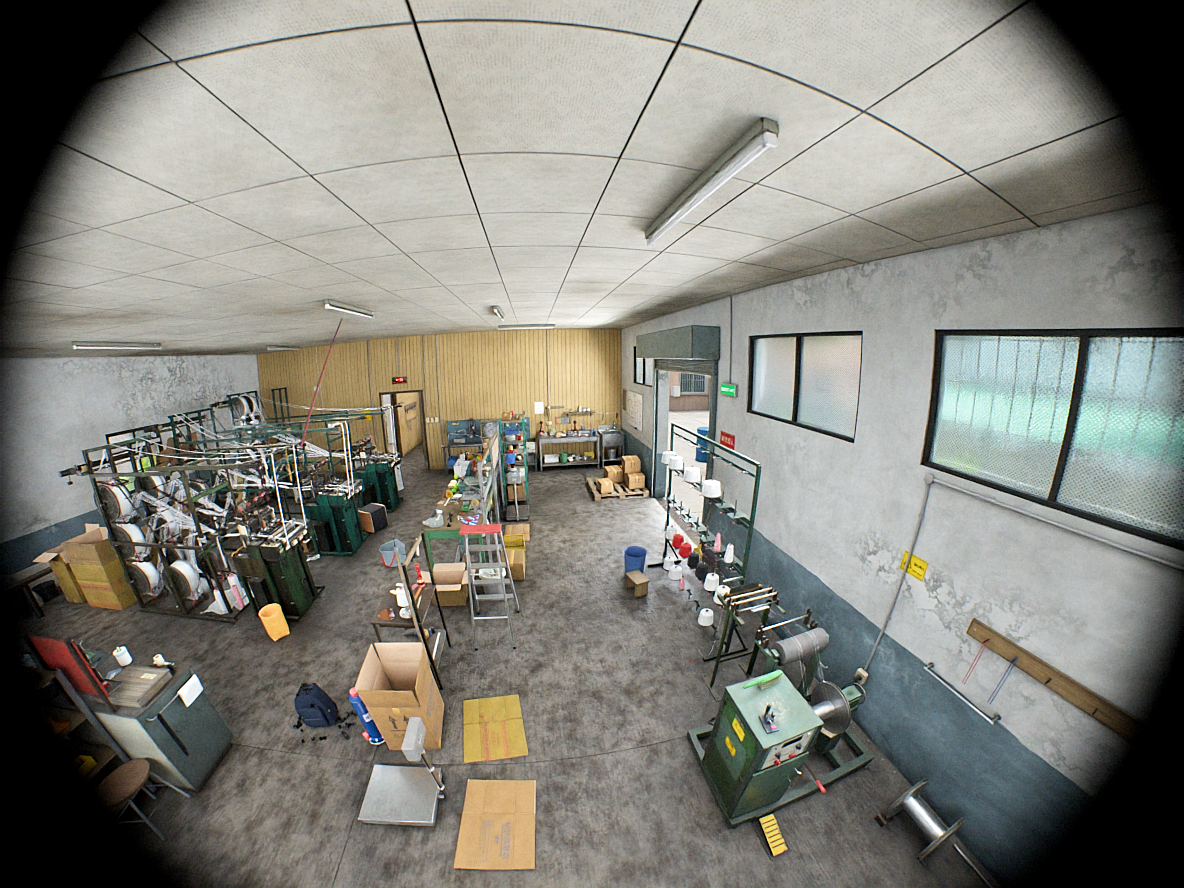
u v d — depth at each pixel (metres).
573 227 1.905
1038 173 0.621
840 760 1.649
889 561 1.961
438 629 3.047
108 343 2.419
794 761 1.349
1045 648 0.908
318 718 1.868
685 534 5.602
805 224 1.579
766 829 1.344
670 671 2.879
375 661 2.114
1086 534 0.813
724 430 4.371
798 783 1.635
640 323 7.534
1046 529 0.987
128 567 2.385
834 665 2.344
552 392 9.193
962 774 1.115
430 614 3.571
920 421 1.746
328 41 0.430
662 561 4.549
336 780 1.546
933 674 1.419
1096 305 0.750
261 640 2.614
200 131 0.533
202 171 0.681
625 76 0.678
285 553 2.955
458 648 3.103
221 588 2.788
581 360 9.154
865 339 2.142
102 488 2.166
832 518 2.566
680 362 5.497
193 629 2.451
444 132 0.868
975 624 1.268
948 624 1.443
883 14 0.366
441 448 8.956
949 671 1.370
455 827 1.429
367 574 4.180
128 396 3.668
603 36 0.540
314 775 1.531
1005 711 1.010
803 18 0.425
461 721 2.265
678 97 0.751
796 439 3.029
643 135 0.963
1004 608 1.137
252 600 2.879
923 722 1.446
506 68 0.628
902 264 1.715
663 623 3.565
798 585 2.945
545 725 2.309
